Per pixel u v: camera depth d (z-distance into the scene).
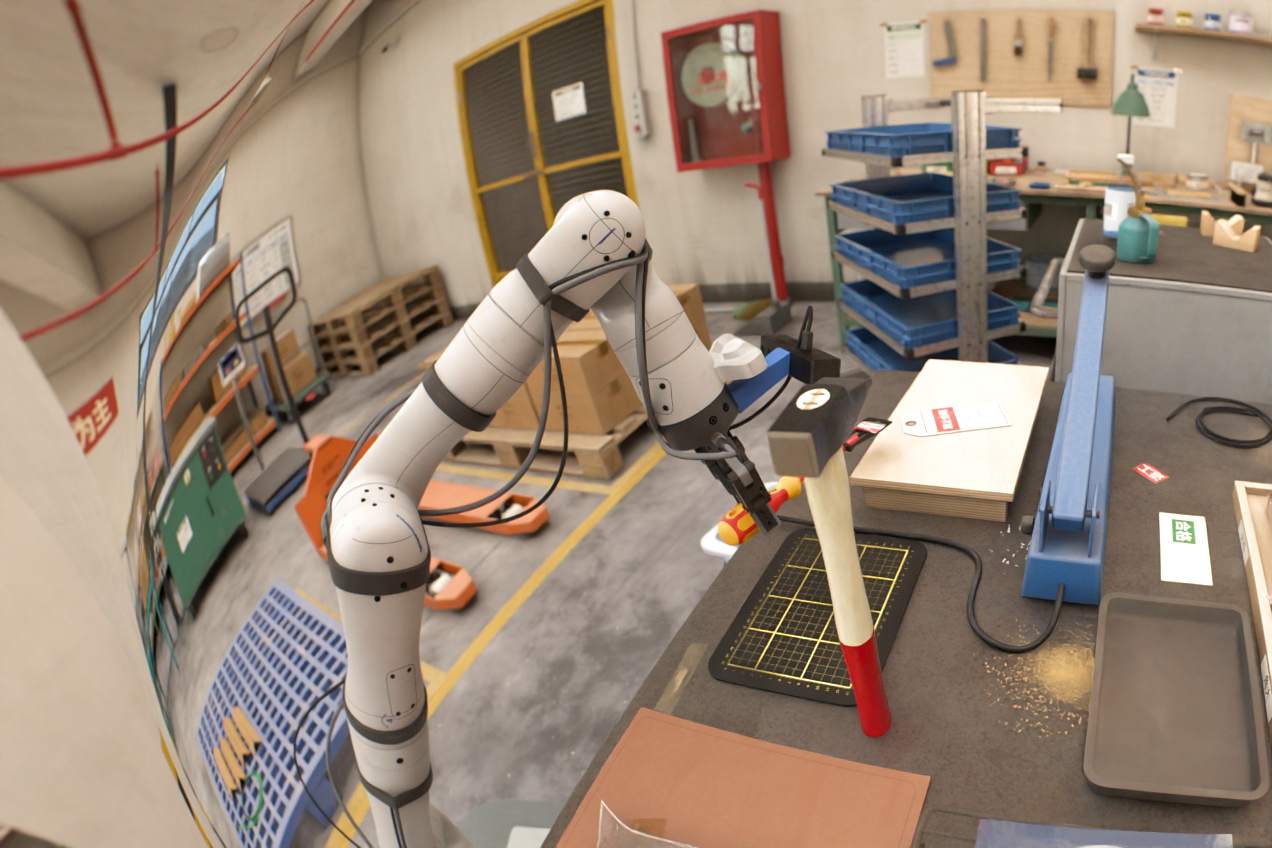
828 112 3.026
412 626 0.384
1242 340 1.045
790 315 3.441
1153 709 0.546
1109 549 0.732
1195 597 0.666
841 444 0.358
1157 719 0.537
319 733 0.977
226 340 2.218
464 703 1.301
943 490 0.748
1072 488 0.621
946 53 2.749
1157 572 0.699
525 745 1.230
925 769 0.503
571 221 0.373
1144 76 2.676
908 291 1.714
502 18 2.680
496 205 3.923
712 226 3.524
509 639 1.498
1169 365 1.100
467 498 1.919
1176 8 2.438
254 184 1.913
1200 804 0.468
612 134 5.027
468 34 2.728
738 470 0.533
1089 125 2.876
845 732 0.531
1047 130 2.929
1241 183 2.628
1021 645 0.615
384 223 3.760
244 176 1.652
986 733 0.533
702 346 0.513
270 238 2.483
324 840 0.843
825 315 3.510
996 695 0.566
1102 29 2.560
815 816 0.459
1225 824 0.454
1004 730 0.535
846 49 2.803
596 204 0.379
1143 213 1.046
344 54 2.373
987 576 0.696
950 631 0.630
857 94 2.948
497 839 0.761
